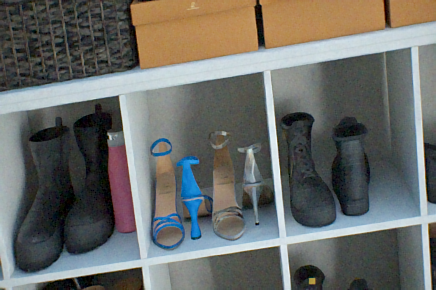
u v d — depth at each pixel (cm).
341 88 241.6
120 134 220.4
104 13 198.7
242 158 246.6
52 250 214.6
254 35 199.0
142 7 197.7
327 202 208.6
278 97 242.5
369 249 251.9
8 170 218.6
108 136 221.0
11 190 219.5
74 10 198.5
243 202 224.1
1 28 200.1
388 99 238.2
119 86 199.8
